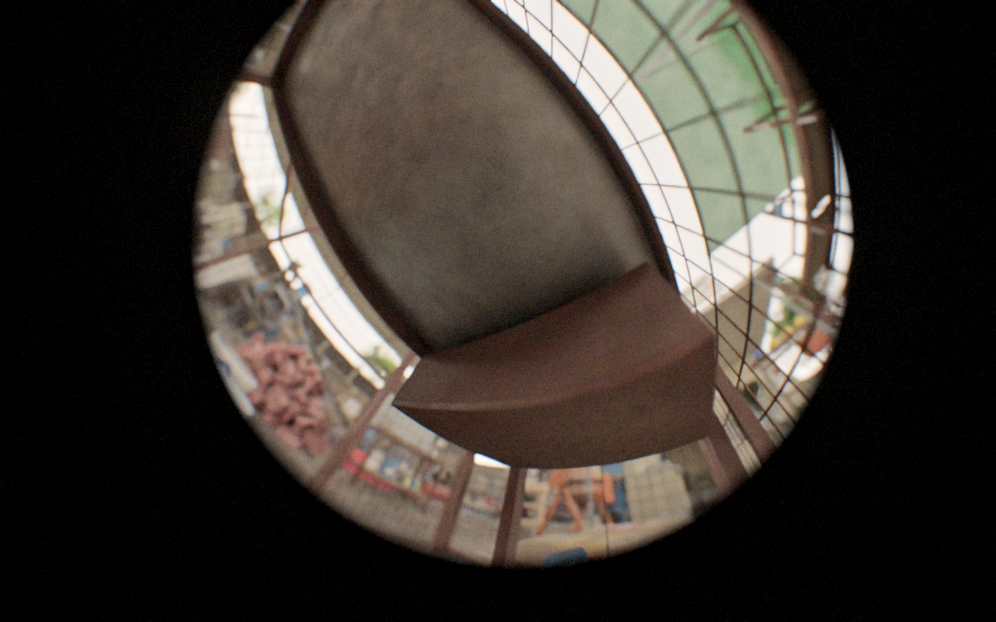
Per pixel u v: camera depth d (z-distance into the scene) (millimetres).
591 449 183
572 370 152
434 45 194
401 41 192
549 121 220
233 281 1271
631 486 946
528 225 271
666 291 157
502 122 229
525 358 205
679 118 1433
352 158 278
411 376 304
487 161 250
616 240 258
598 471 883
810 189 389
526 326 267
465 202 274
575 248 271
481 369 227
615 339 153
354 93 231
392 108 237
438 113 234
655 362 107
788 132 970
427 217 292
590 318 202
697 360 97
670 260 214
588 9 1160
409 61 206
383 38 189
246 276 1521
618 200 240
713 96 1189
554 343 201
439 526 432
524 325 273
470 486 5787
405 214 297
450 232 294
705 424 141
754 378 1751
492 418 164
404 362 1237
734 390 165
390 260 337
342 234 345
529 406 139
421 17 173
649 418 133
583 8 1166
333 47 193
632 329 150
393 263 338
